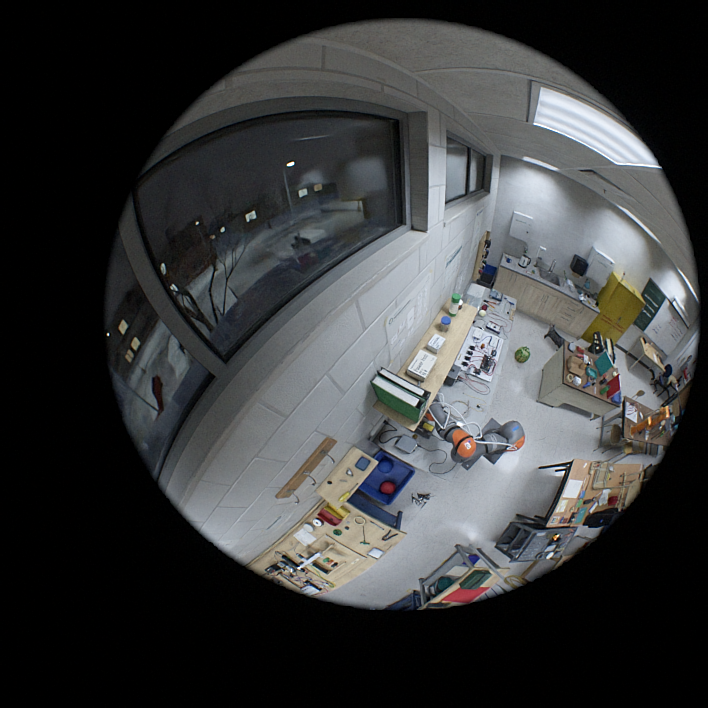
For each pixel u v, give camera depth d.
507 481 1.379
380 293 0.654
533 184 2.073
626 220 1.056
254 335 0.368
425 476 1.618
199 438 0.171
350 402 0.755
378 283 0.619
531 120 0.342
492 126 0.685
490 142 1.243
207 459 0.145
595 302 2.259
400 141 0.499
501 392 2.318
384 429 1.338
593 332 2.456
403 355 1.145
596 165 0.395
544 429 1.771
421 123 0.438
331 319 0.466
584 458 1.143
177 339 0.168
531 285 2.854
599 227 1.640
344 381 0.653
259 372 0.337
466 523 1.040
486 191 1.958
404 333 1.000
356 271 0.589
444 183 0.741
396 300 0.787
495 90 0.209
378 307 0.678
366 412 0.971
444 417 1.079
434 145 0.531
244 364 0.345
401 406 0.835
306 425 0.519
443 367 1.170
